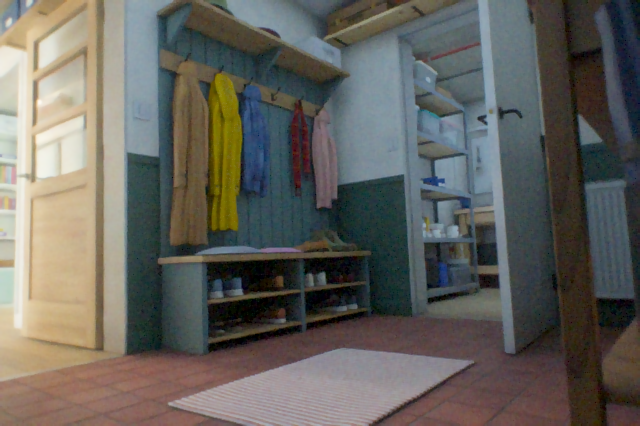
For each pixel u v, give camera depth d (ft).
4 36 10.527
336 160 11.052
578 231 2.162
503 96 6.609
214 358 6.554
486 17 6.385
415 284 10.319
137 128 7.569
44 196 9.081
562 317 2.188
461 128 18.848
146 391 4.994
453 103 14.773
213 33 8.719
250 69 9.630
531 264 7.055
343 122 11.652
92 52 8.082
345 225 11.461
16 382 5.661
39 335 8.802
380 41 11.060
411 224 10.434
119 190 7.383
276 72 10.254
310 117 11.057
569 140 2.205
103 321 8.295
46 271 8.858
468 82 16.808
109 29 7.863
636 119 1.511
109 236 7.520
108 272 7.485
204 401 4.452
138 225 7.428
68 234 8.384
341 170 11.621
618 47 1.567
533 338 6.748
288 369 5.581
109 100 7.742
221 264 8.659
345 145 11.578
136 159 7.480
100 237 7.763
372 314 10.732
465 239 14.520
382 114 10.927
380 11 10.336
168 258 7.431
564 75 2.232
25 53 11.474
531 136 7.872
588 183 7.910
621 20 1.570
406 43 11.075
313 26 11.592
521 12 8.124
